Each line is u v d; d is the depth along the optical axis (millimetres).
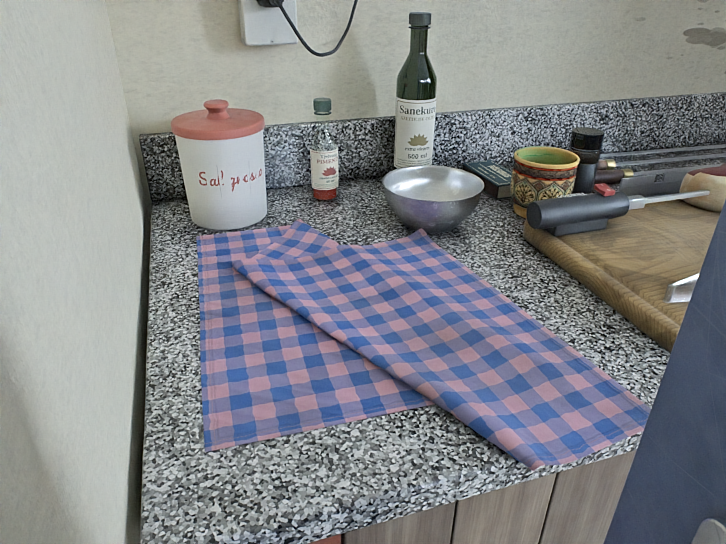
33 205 275
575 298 618
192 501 384
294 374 500
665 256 656
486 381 491
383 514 398
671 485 161
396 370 490
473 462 416
